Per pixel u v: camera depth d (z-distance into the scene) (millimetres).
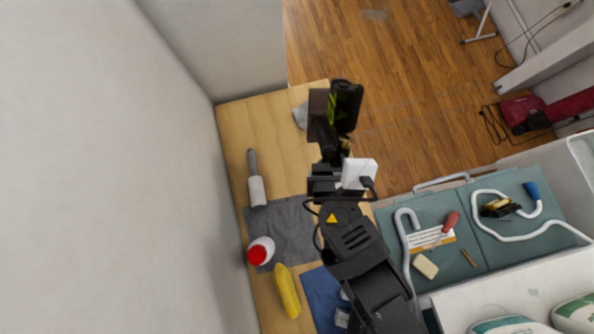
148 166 340
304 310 689
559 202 920
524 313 536
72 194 211
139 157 325
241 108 827
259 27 573
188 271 373
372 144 1739
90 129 251
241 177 774
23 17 209
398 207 872
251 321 621
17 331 149
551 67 1497
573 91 1592
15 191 168
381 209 870
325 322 680
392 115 1788
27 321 155
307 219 743
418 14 1984
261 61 696
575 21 1493
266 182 770
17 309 152
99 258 221
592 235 840
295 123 815
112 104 298
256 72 740
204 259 441
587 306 500
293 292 665
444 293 545
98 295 210
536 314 535
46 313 167
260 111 824
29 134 188
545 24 1647
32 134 190
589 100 1308
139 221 290
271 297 697
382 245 252
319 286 701
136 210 290
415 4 2006
